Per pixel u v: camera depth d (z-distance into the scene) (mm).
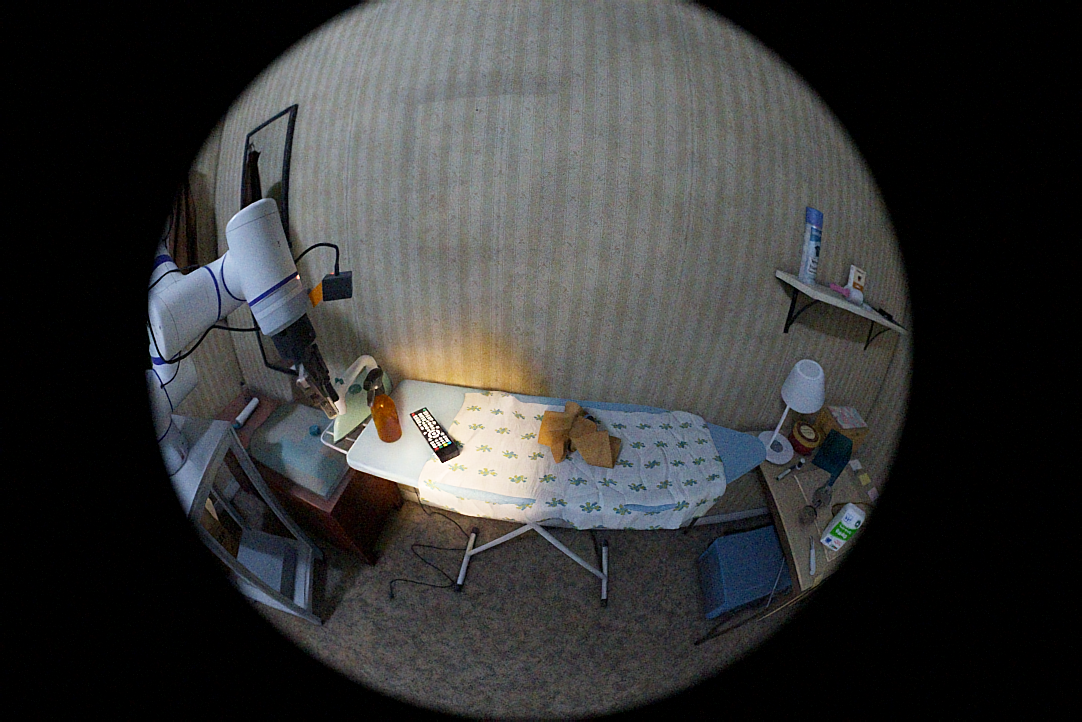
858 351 796
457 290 942
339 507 889
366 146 756
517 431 781
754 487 1190
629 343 948
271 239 307
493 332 989
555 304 925
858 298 553
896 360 700
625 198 766
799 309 799
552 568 1178
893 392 701
